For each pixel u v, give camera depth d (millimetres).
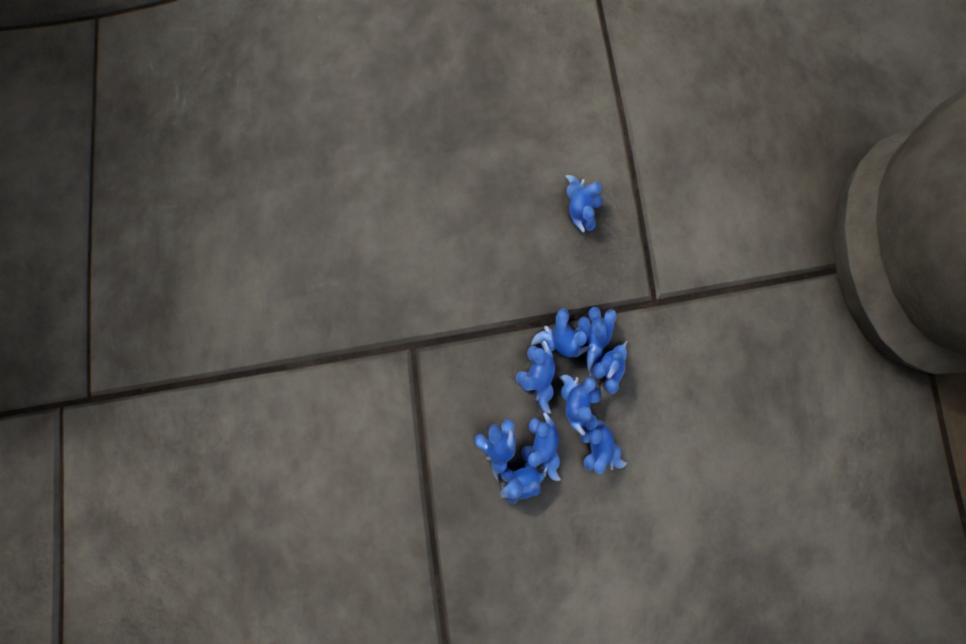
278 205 504
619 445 473
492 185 505
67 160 513
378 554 459
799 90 522
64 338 486
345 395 479
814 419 475
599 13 536
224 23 534
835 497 464
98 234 501
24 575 453
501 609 453
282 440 473
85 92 524
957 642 444
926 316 398
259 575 455
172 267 496
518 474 442
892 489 464
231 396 478
